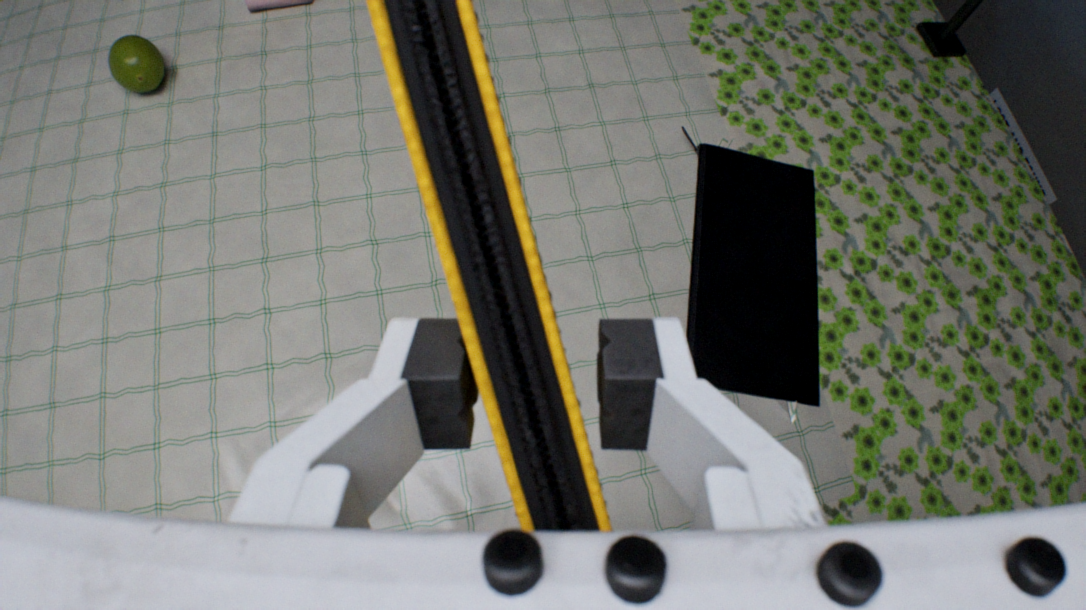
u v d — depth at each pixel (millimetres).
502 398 87
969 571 53
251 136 600
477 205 81
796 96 704
